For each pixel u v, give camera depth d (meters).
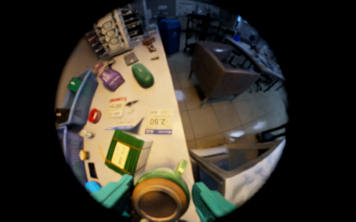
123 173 0.105
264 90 1.292
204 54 0.674
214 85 0.660
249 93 1.276
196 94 1.262
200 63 0.799
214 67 0.588
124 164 0.114
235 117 1.075
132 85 0.291
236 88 0.734
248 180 0.125
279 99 1.233
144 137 0.190
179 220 0.089
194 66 0.983
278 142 0.178
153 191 0.051
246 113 1.094
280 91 1.406
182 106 1.175
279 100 1.216
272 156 0.134
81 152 0.148
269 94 1.292
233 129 0.999
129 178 0.056
